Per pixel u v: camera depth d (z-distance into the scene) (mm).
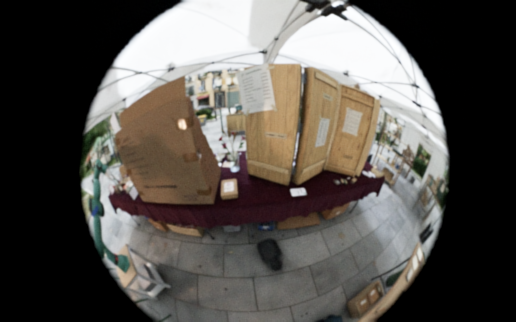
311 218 1380
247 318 414
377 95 1484
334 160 992
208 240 1128
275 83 542
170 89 312
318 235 1204
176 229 1060
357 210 1436
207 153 672
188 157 510
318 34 589
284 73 489
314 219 1363
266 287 733
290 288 710
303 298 591
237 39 780
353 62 903
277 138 723
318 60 1171
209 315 359
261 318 423
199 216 724
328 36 573
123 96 606
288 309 504
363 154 817
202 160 586
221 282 735
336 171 1037
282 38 526
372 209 1386
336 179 946
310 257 982
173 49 538
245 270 884
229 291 664
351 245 991
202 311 377
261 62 1205
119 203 541
